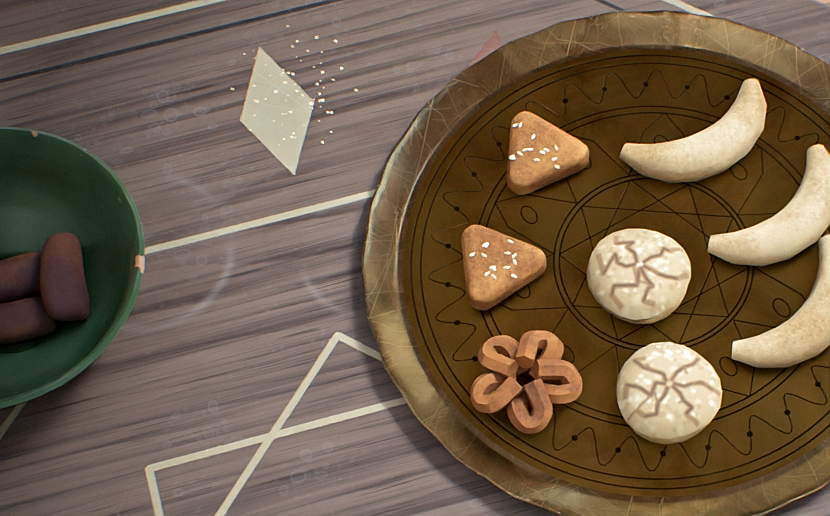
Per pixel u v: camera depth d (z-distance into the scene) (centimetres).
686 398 81.3
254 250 86.5
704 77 89.8
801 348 82.4
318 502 81.6
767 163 87.9
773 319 84.7
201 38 91.2
